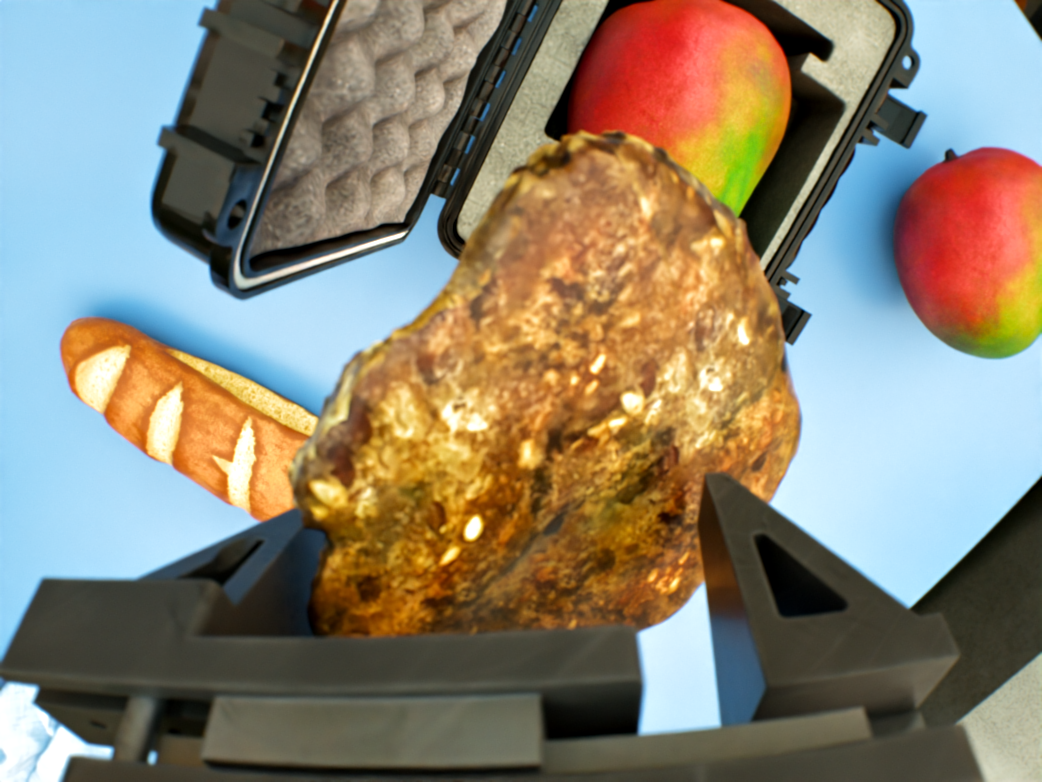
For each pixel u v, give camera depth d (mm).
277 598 103
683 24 243
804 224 303
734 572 106
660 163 102
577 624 137
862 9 266
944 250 313
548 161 98
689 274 111
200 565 103
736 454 137
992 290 304
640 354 113
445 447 102
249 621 93
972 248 301
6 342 366
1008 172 287
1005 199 286
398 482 101
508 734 68
